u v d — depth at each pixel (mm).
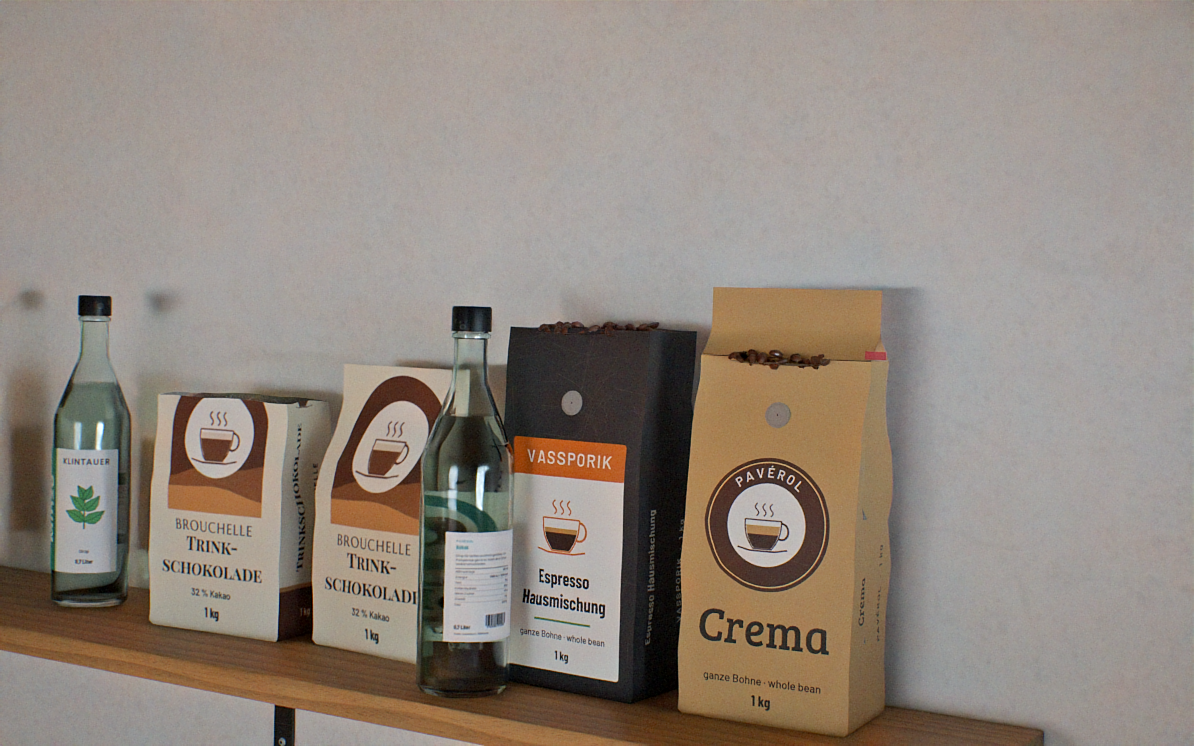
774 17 1328
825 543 1183
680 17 1372
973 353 1248
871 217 1288
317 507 1448
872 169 1287
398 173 1529
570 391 1295
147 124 1696
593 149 1419
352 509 1418
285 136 1599
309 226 1586
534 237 1452
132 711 1724
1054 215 1214
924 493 1270
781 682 1200
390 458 1409
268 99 1610
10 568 1805
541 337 1315
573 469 1290
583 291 1427
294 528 1468
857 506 1179
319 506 1446
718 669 1223
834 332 1221
